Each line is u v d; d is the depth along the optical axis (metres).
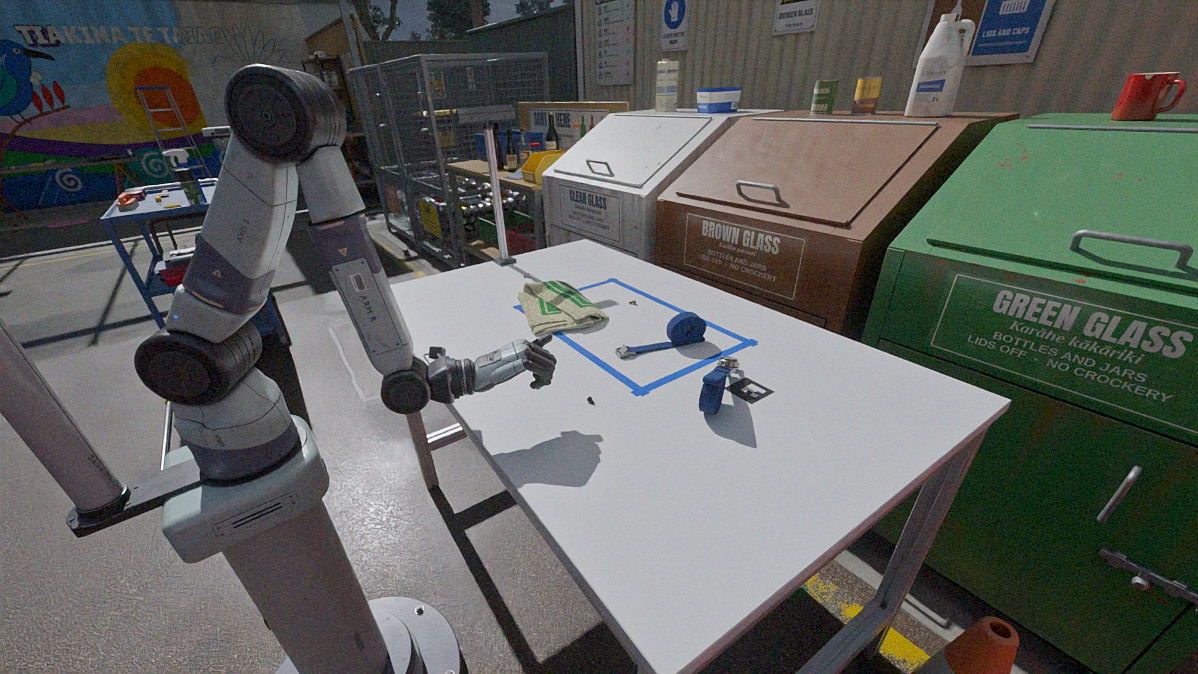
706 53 2.814
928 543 0.988
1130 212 0.933
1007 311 0.999
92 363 2.836
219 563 1.565
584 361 1.005
